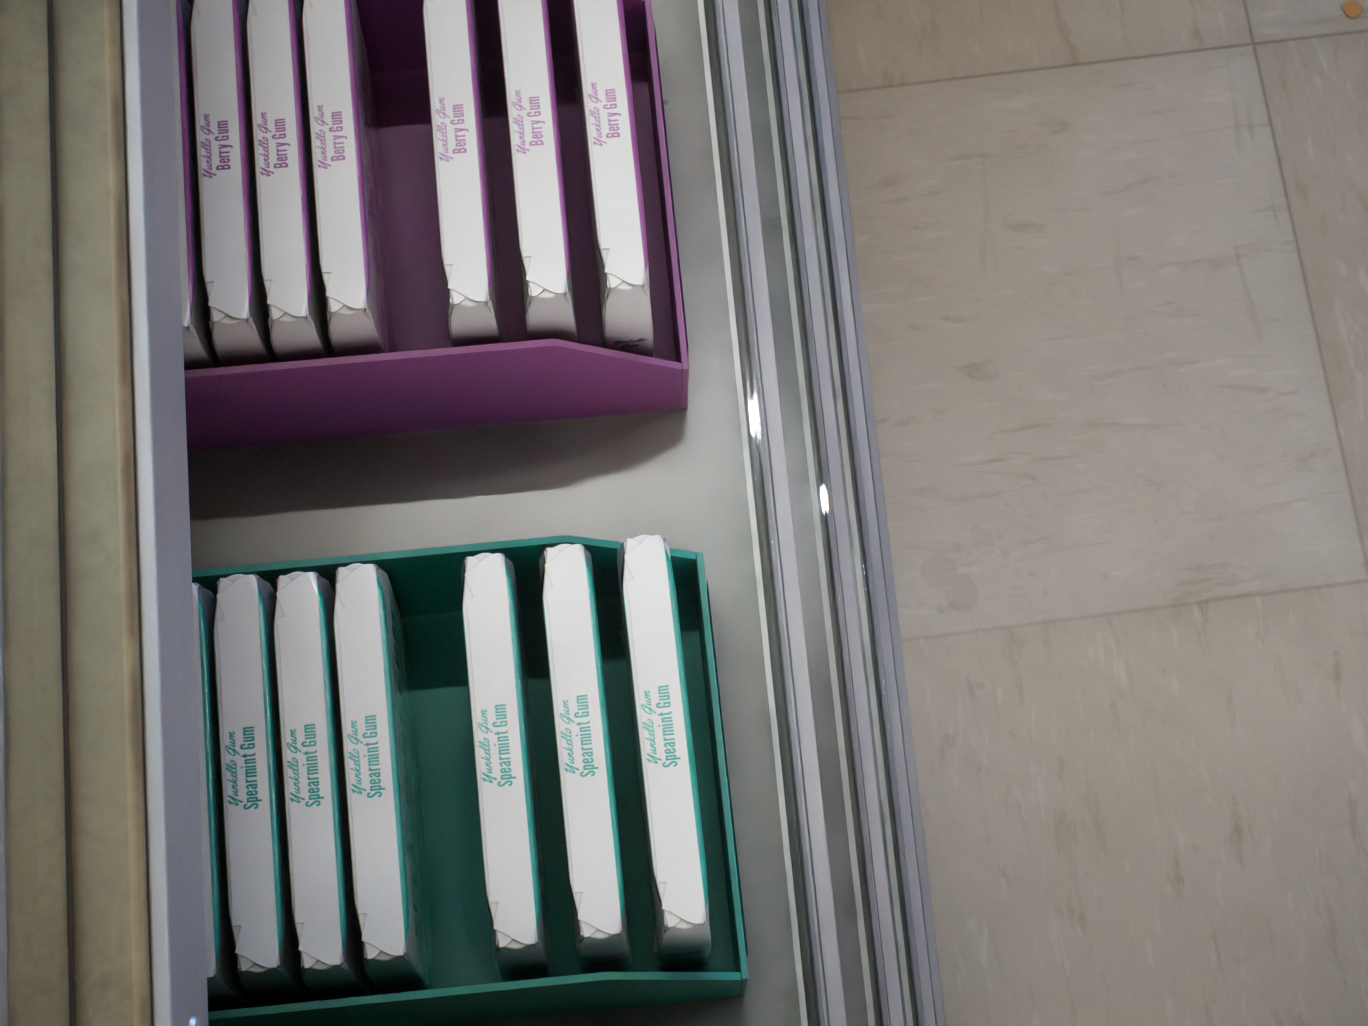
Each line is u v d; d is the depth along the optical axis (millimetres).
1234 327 1398
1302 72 1441
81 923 381
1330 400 1386
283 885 545
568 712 552
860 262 1406
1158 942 1303
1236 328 1397
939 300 1400
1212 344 1395
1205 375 1389
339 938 537
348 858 555
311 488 631
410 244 648
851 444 1012
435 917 600
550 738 613
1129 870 1313
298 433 628
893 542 1361
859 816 782
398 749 553
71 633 393
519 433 636
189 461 633
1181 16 1450
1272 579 1357
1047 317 1398
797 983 599
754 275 646
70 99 419
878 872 775
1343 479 1374
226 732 549
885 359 1390
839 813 782
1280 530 1365
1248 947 1302
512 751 549
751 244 649
